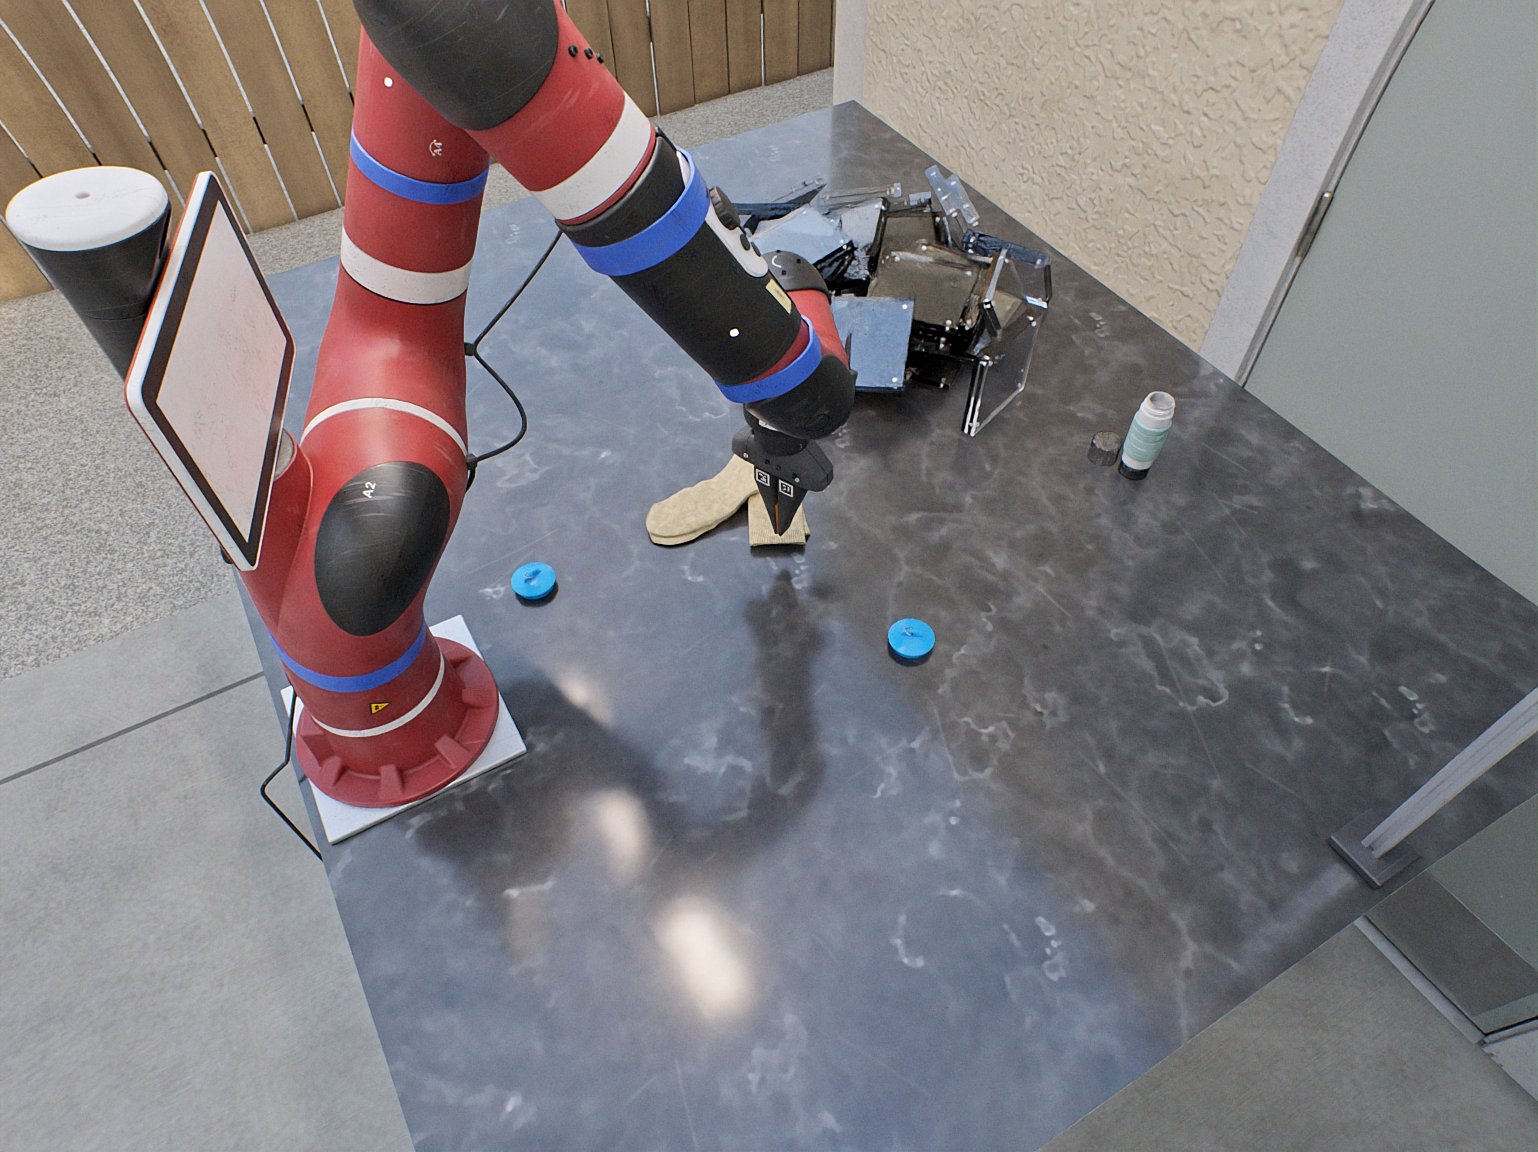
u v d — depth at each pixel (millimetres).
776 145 1820
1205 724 1052
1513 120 1085
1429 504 1336
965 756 1032
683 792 1012
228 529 645
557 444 1337
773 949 913
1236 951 904
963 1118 823
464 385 919
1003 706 1069
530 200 1718
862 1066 850
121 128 2899
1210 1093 1606
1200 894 938
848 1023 872
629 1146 815
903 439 1332
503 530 1241
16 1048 1689
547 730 1060
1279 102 1273
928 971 898
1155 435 1210
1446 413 1264
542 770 1031
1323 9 1183
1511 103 1082
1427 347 1251
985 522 1236
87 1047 1682
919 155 1789
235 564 664
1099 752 1033
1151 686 1082
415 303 838
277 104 3053
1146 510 1244
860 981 894
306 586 794
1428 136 1154
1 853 1902
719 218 678
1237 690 1078
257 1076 1645
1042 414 1357
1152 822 984
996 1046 858
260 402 733
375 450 780
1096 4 1460
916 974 897
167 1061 1663
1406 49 1146
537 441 1342
